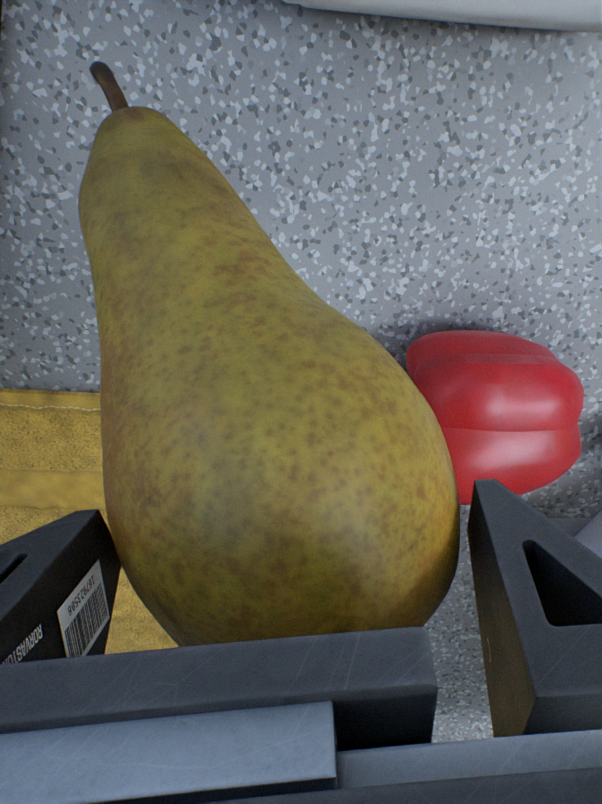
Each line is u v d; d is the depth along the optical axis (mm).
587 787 65
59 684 74
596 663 101
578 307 310
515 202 283
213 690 73
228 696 73
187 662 76
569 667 100
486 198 282
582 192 283
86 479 342
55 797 69
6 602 94
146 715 73
